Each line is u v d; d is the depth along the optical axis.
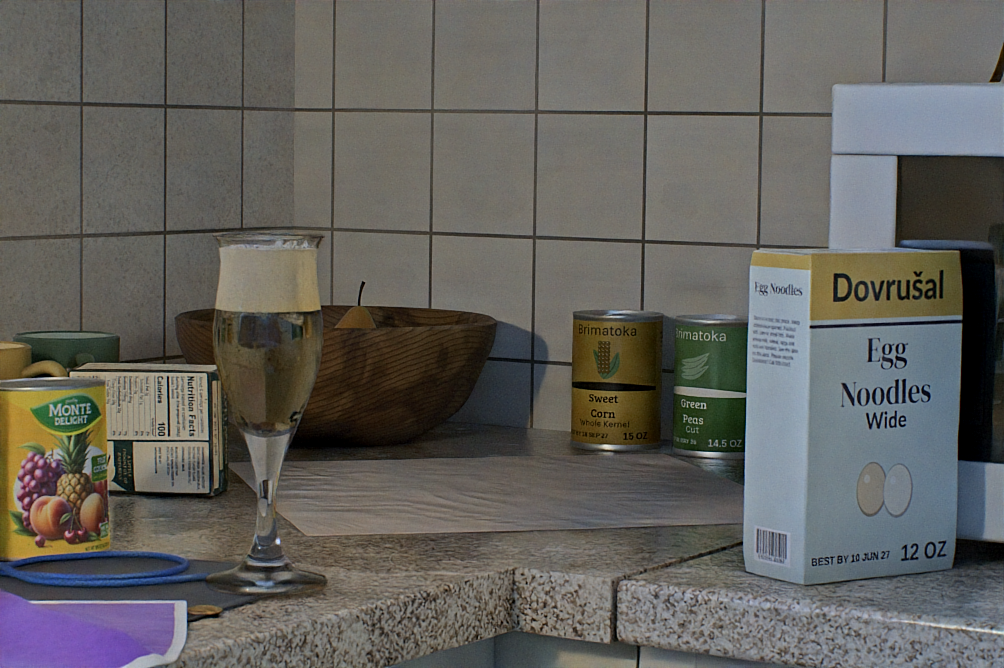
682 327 2.044
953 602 1.414
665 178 2.146
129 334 2.162
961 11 1.999
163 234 2.193
